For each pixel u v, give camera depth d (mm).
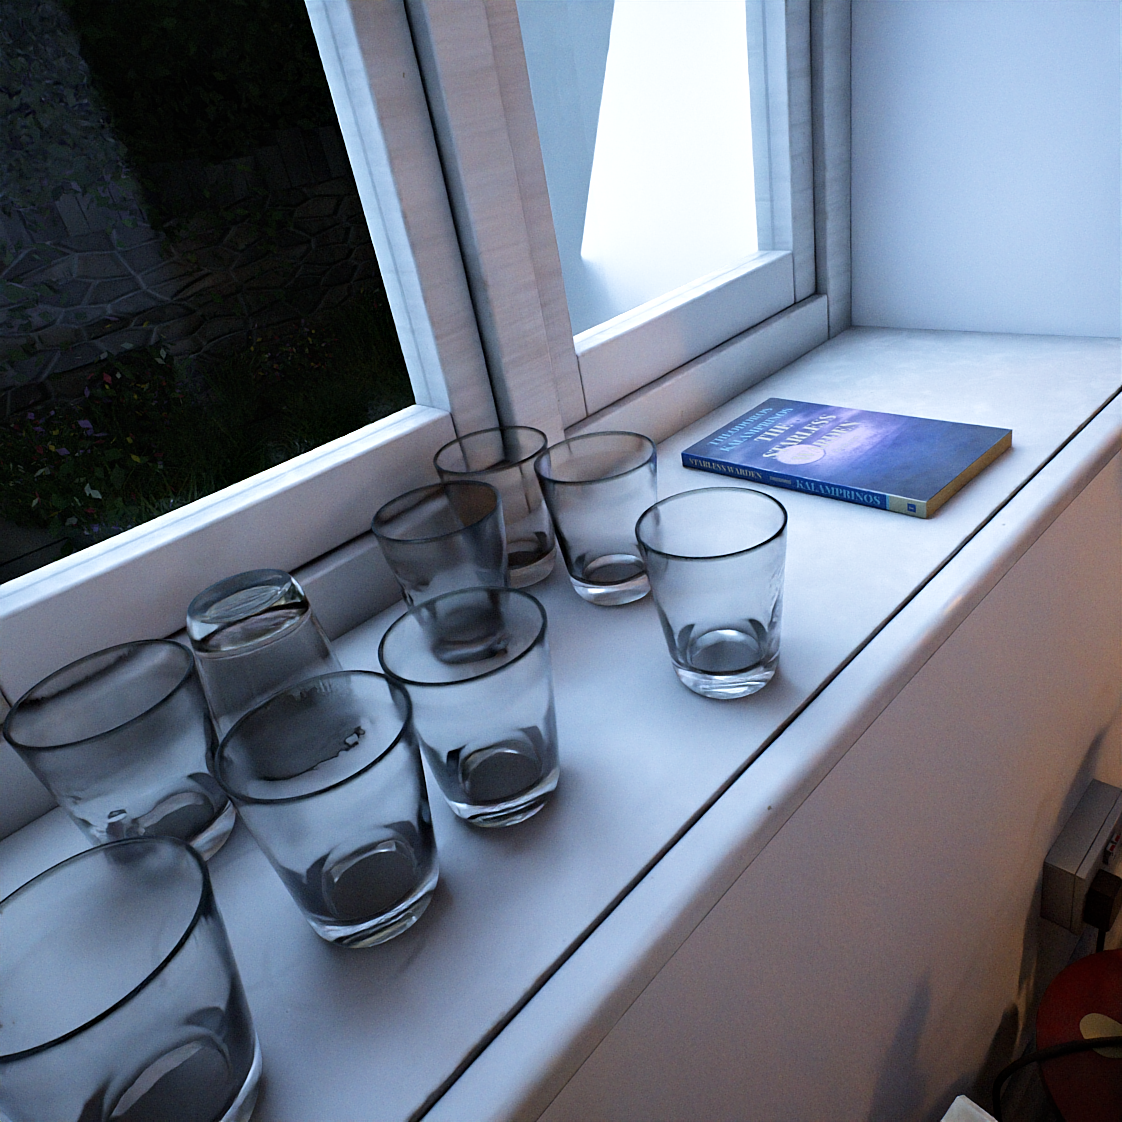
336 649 613
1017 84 832
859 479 673
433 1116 331
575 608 607
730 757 460
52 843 493
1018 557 604
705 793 441
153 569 541
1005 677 738
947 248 933
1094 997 939
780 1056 570
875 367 908
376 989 379
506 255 657
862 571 589
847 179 960
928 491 640
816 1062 616
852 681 496
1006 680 741
